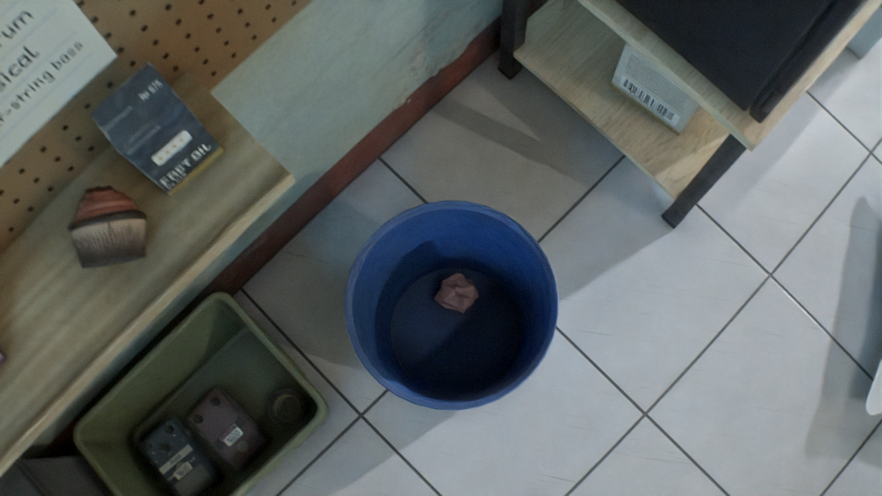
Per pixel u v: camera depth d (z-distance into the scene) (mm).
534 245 991
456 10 1095
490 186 1286
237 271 1214
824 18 636
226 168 670
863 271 1223
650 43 896
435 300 1248
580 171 1284
